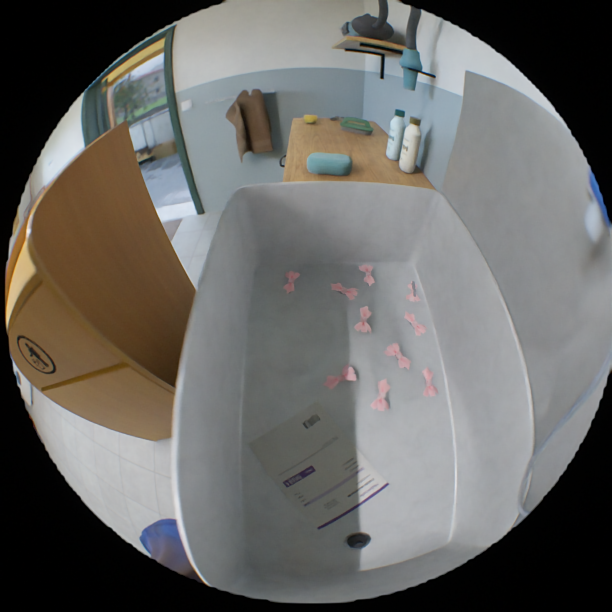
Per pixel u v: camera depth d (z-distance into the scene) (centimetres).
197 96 109.2
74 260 21.7
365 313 70.1
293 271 81.5
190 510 20.4
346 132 92.0
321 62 98.3
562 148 11.0
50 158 70.4
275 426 53.9
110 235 35.1
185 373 31.3
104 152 29.0
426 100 53.0
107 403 43.4
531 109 13.5
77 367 28.4
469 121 36.1
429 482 42.6
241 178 174.8
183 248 172.9
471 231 48.2
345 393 58.8
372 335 68.1
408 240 75.4
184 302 81.3
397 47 40.7
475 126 34.8
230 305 55.6
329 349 65.9
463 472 39.6
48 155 61.6
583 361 13.7
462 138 41.9
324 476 46.3
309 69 103.3
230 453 43.6
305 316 71.8
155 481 77.7
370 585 14.4
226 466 39.6
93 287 26.9
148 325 46.3
